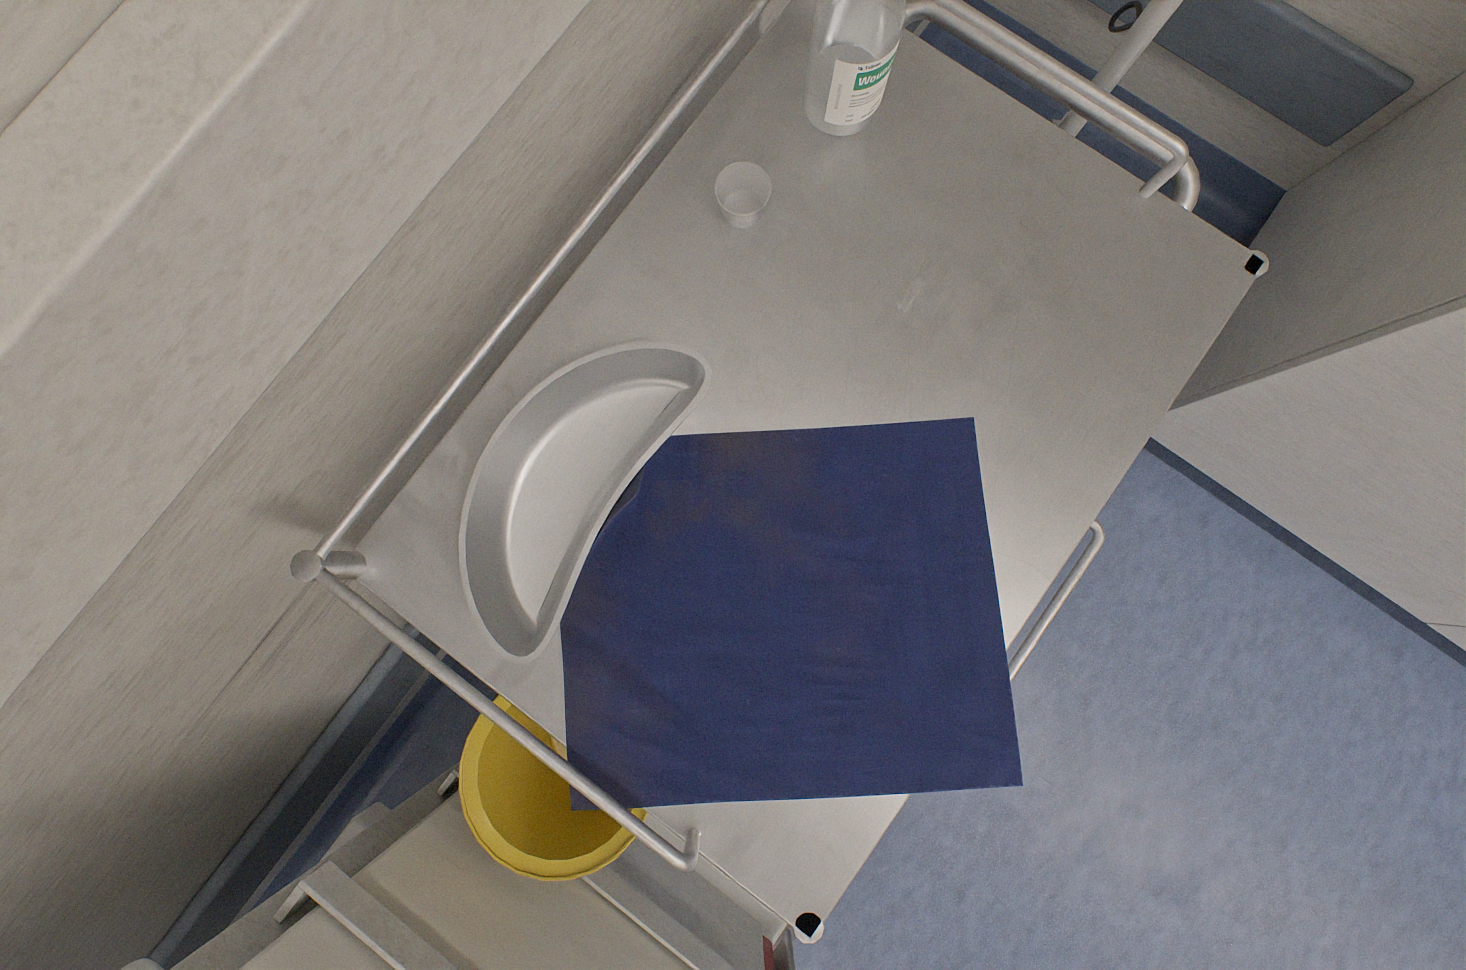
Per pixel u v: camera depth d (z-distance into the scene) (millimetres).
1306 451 1067
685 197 580
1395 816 1320
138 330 304
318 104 311
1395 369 835
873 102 549
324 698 921
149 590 510
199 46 277
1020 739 1349
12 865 573
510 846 740
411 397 649
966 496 542
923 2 637
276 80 288
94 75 276
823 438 550
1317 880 1308
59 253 266
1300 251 1145
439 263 561
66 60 279
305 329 388
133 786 656
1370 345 828
